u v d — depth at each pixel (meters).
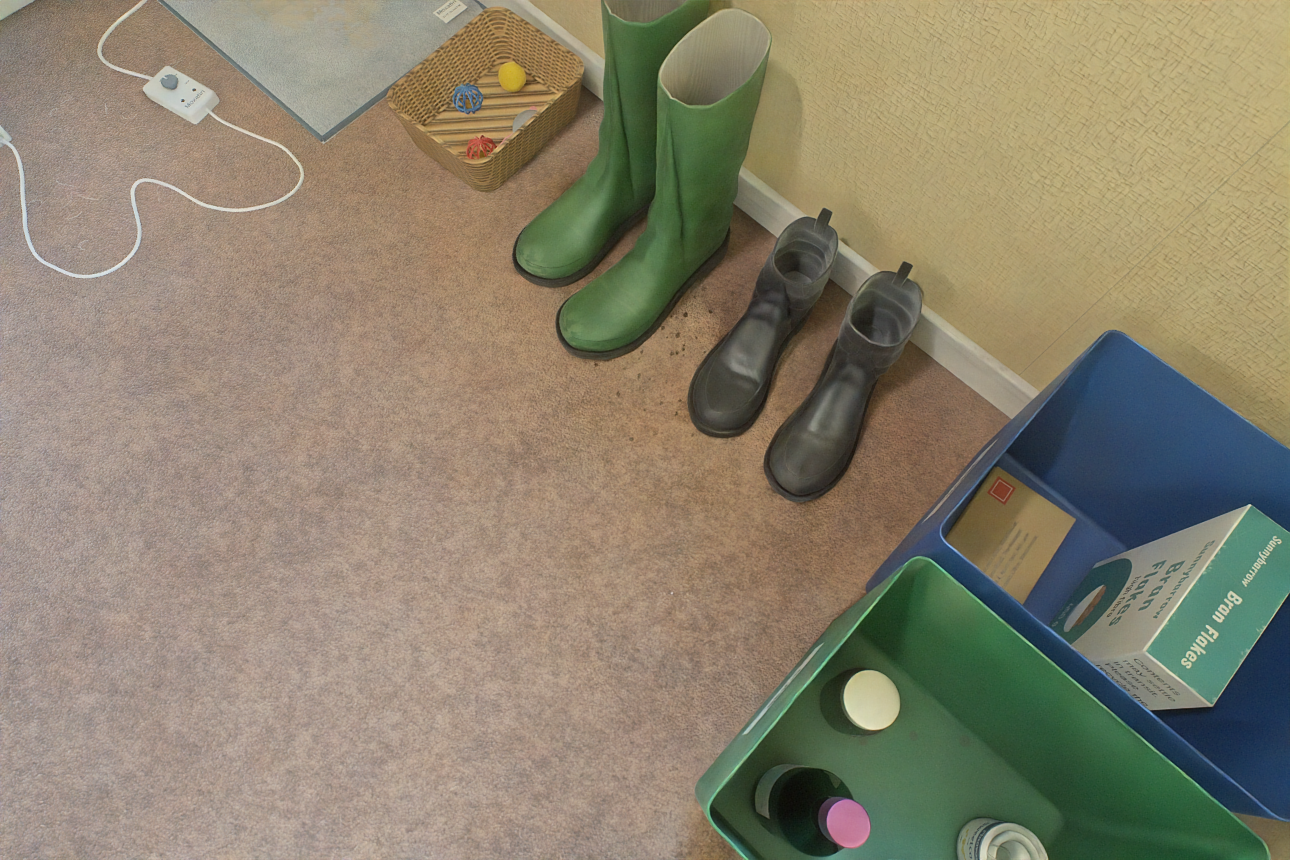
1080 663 0.712
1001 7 0.724
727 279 1.172
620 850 0.912
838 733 0.956
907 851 0.914
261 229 1.189
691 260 1.102
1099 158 0.758
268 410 1.090
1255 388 0.813
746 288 1.167
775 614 1.005
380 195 1.213
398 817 0.920
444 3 1.316
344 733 0.950
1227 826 0.677
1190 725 0.871
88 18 1.321
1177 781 0.684
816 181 1.068
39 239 1.177
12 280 1.153
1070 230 0.836
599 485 1.060
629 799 0.930
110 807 0.921
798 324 1.109
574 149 1.248
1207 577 0.753
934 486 1.067
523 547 1.030
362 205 1.207
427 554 1.025
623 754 0.946
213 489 1.051
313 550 1.025
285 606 1.000
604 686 0.972
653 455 1.076
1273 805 0.690
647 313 1.098
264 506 1.044
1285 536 0.768
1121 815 0.816
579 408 1.098
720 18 0.864
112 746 0.943
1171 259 0.778
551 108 1.178
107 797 0.924
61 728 0.949
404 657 0.981
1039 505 1.042
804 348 1.135
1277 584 0.752
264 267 1.167
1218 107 0.655
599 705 0.965
